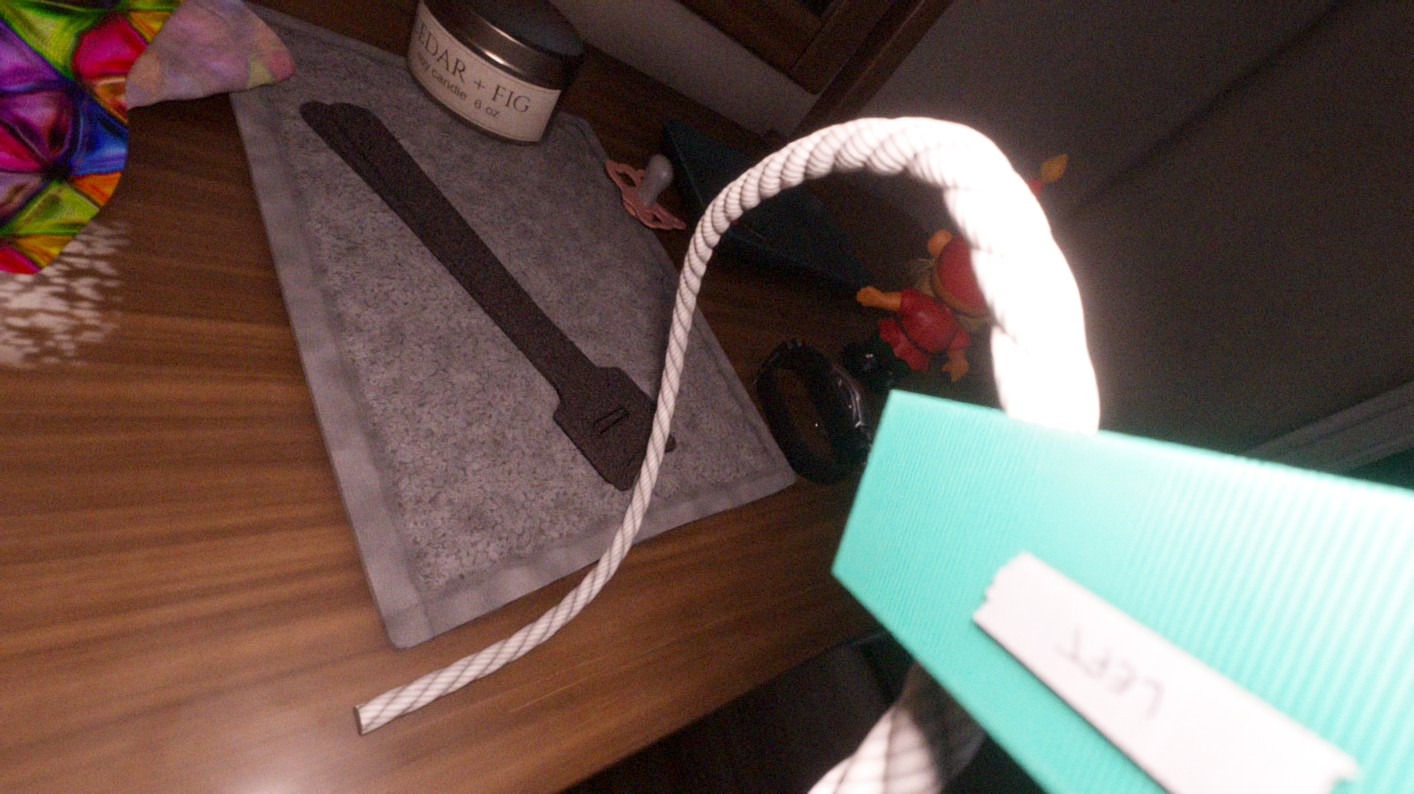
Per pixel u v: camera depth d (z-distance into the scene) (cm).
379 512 14.2
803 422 30.1
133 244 14.7
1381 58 78.2
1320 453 81.5
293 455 14.1
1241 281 88.7
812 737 120.2
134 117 16.9
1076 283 105.9
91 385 12.5
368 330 17.0
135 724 10.0
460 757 12.6
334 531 13.7
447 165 23.9
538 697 14.3
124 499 11.7
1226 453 89.8
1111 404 101.5
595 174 31.2
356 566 13.6
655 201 31.5
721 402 25.8
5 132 14.0
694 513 20.7
